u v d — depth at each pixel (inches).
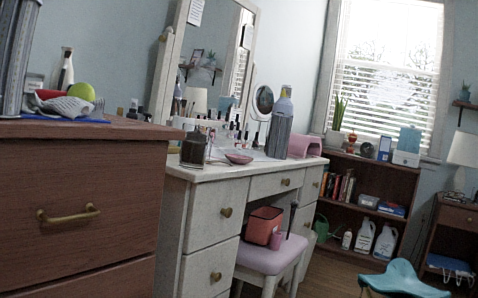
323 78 106.97
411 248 93.62
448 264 79.61
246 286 71.98
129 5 41.84
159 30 47.72
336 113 96.72
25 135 15.72
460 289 77.18
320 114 107.83
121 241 24.18
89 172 20.69
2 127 14.42
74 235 20.32
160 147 26.07
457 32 84.53
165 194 33.72
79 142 19.61
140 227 25.73
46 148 17.62
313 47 100.22
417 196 93.05
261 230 48.75
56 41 34.11
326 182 99.87
